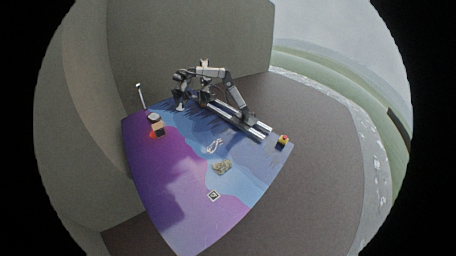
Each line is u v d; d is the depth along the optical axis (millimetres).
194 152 761
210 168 671
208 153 761
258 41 4485
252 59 4845
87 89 404
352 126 2339
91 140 363
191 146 801
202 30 2607
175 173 625
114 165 530
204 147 800
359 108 3820
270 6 3641
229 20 2935
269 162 704
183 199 504
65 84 145
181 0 1668
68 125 213
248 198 523
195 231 373
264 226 890
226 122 1027
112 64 1507
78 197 238
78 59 234
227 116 1029
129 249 410
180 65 2786
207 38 2865
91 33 343
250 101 3089
